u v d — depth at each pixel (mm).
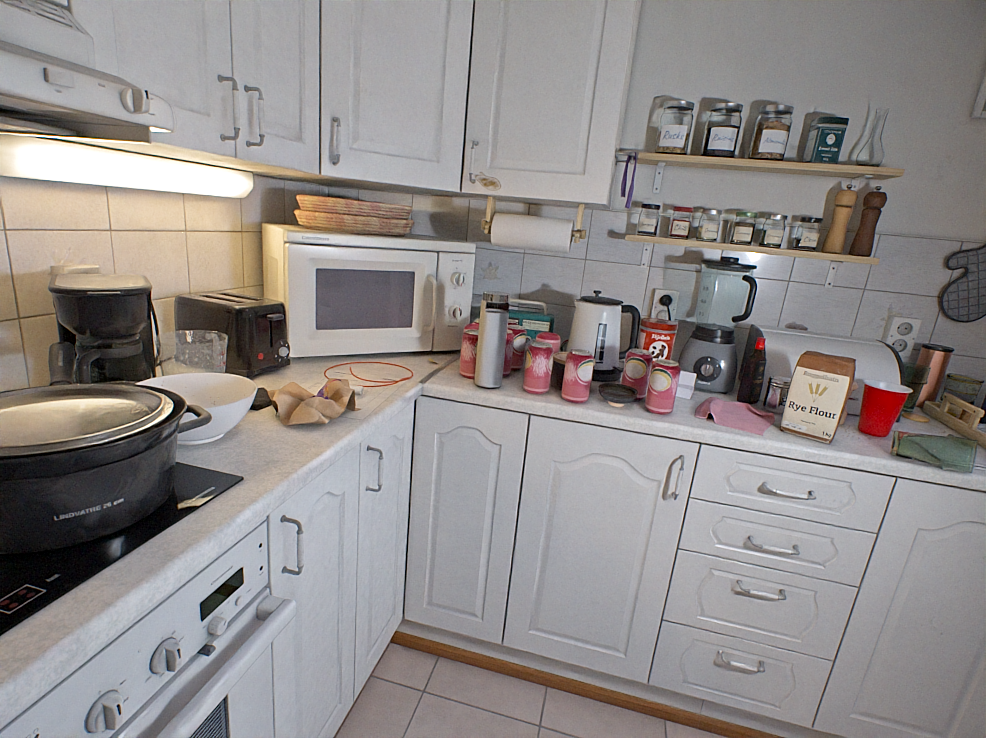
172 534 648
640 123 1617
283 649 917
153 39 798
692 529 1275
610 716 1493
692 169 1613
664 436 1245
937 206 1486
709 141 1503
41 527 575
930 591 1175
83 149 975
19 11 597
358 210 1409
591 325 1461
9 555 579
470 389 1308
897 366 1388
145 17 780
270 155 1091
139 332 1024
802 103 1503
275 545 842
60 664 477
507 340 1405
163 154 1076
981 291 1473
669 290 1684
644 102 1600
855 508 1170
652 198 1661
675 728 1475
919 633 1204
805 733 1413
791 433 1202
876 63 1440
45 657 467
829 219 1558
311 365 1380
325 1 1177
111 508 616
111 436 604
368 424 1047
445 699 1497
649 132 1617
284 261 1329
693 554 1290
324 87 1225
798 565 1233
